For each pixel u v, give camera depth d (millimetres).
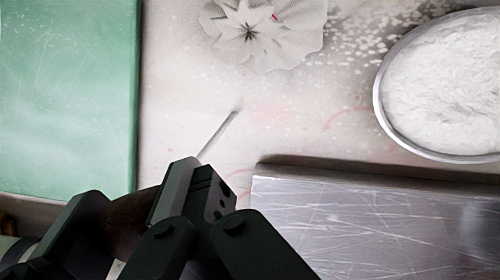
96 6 233
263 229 87
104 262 137
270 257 79
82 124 269
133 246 127
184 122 269
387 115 225
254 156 273
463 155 229
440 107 220
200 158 191
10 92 266
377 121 251
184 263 94
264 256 80
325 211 266
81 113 265
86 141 274
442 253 268
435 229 260
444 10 218
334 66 239
